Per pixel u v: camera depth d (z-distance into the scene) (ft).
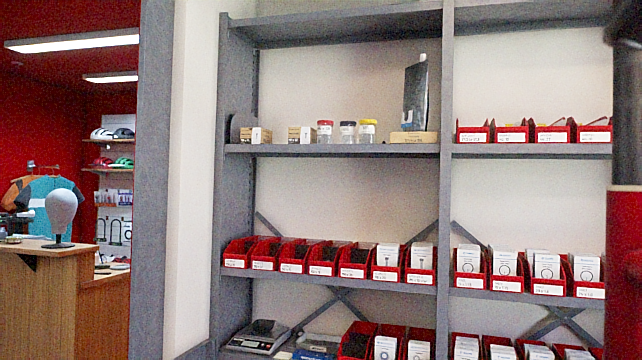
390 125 6.332
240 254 6.230
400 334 6.047
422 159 6.186
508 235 5.831
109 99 15.108
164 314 5.120
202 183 5.571
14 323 8.329
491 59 5.959
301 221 6.680
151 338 4.914
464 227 5.995
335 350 5.782
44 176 12.833
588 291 4.541
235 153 6.262
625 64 2.302
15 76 12.899
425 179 6.166
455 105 6.078
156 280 4.982
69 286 7.967
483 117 5.967
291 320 6.679
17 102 12.978
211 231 5.802
